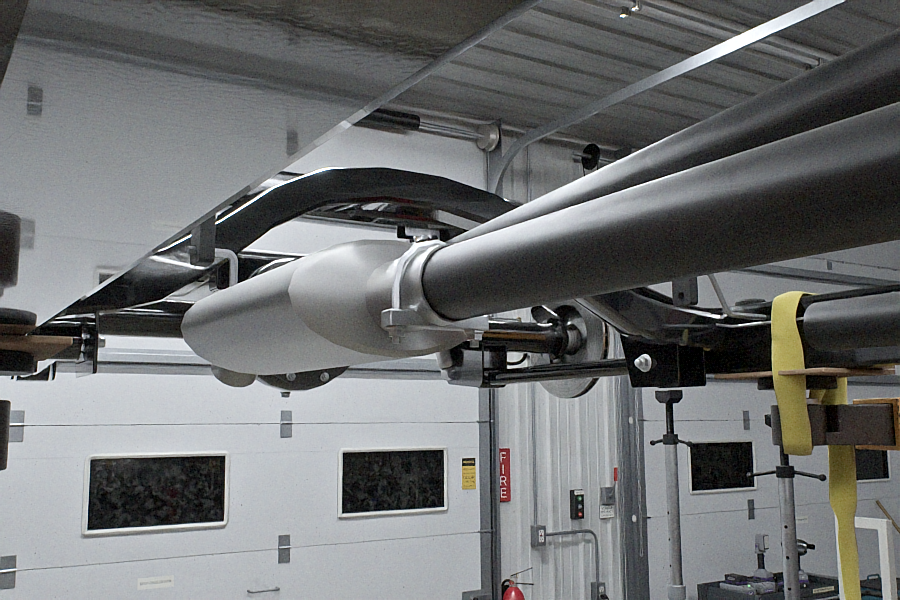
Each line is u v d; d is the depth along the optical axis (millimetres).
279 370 1050
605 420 5584
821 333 1099
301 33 183
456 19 177
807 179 427
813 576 5730
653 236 515
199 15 175
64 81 208
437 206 1464
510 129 5447
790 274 6514
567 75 4704
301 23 179
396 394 4760
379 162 4938
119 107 225
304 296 789
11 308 617
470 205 1492
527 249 615
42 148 259
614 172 984
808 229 437
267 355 945
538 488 5265
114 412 4006
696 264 507
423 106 5134
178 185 300
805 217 434
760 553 5641
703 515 5836
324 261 803
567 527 5343
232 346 974
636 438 5407
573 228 577
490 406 5084
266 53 193
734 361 1609
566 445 5411
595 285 581
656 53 4434
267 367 1024
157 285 1143
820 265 6788
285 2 170
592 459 5503
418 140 5089
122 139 251
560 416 5414
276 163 275
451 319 749
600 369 1778
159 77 206
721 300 1504
